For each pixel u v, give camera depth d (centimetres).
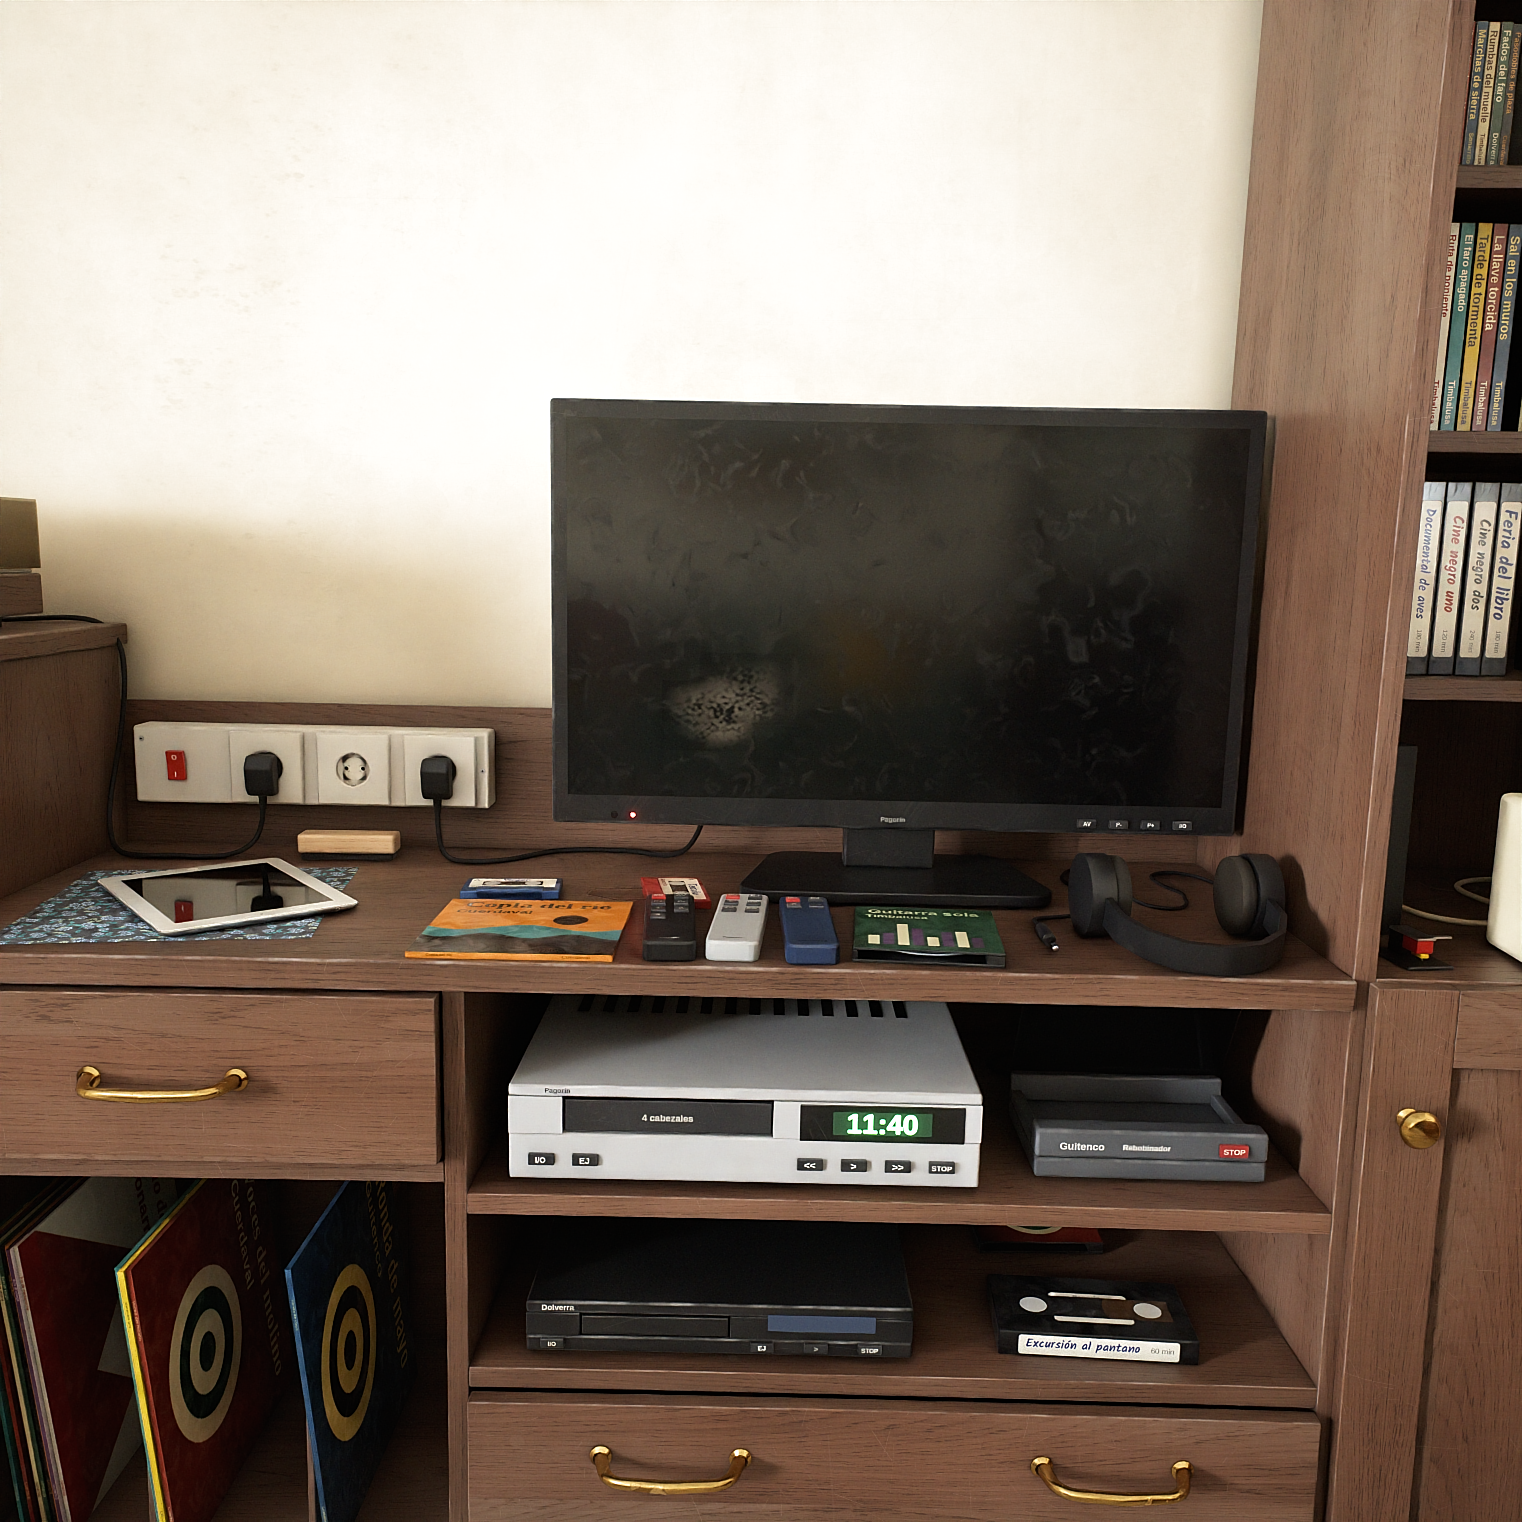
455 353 156.1
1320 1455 126.5
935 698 143.7
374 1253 154.0
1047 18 149.9
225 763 157.9
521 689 162.3
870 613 142.3
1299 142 136.2
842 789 145.4
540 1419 124.6
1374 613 116.6
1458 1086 119.7
